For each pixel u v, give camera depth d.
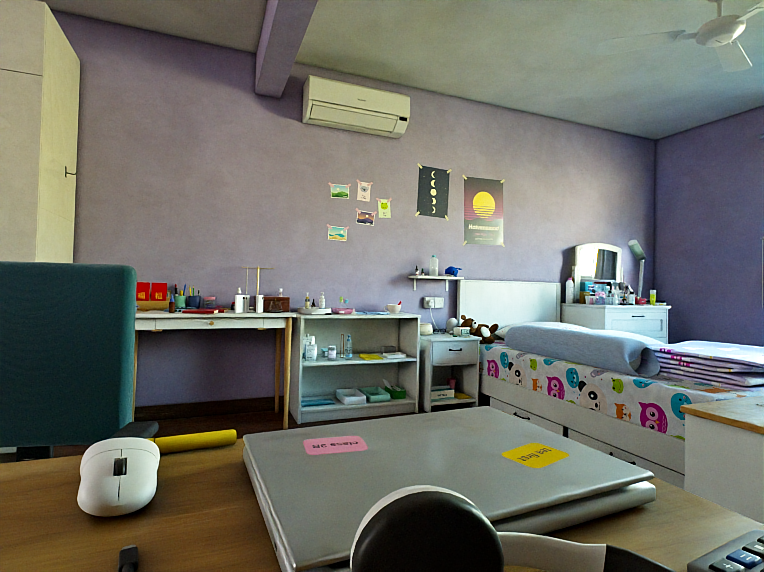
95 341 0.910
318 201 3.199
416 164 3.506
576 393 2.472
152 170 2.790
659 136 4.465
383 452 0.395
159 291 2.706
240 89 2.999
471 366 3.306
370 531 0.212
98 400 0.909
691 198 4.212
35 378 0.890
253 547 0.291
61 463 0.416
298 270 3.138
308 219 3.169
